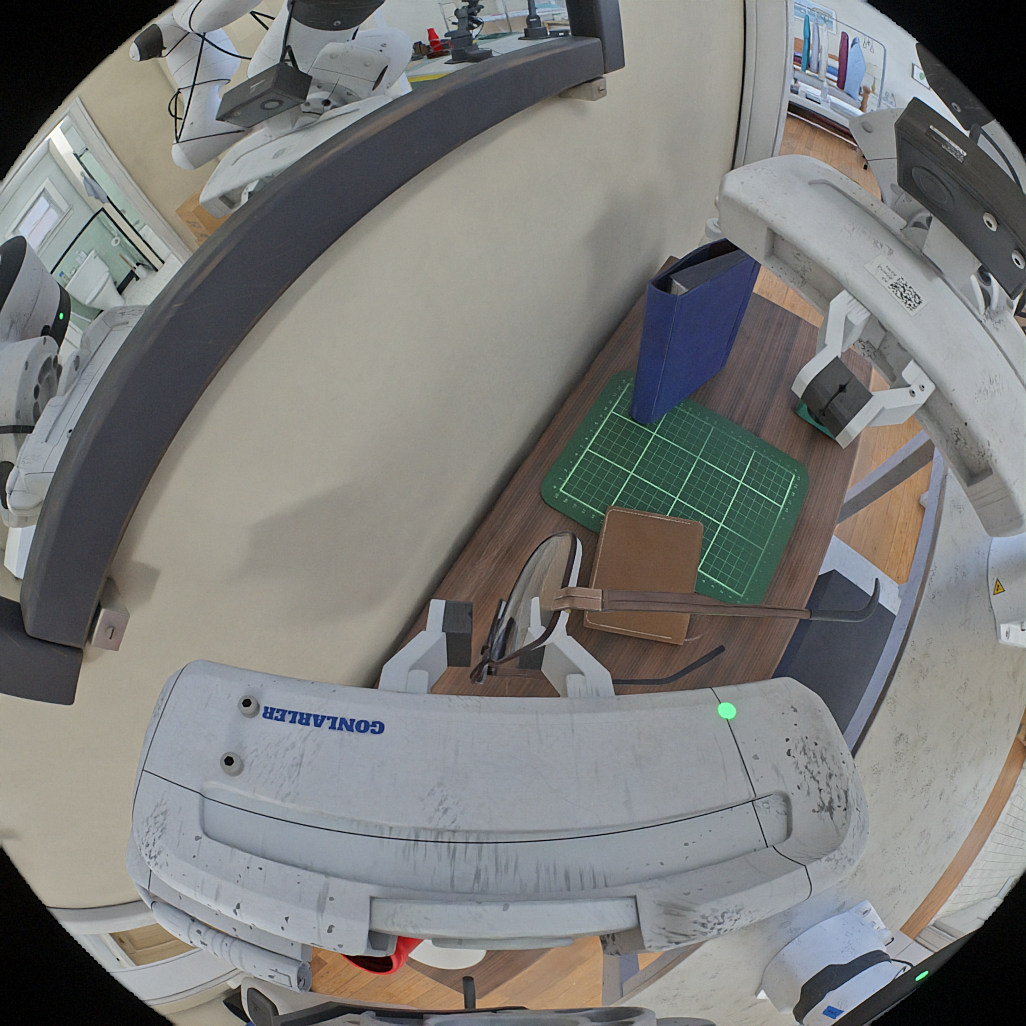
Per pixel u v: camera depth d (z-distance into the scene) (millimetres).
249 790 72
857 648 730
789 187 123
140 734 157
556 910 52
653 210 418
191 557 166
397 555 350
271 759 81
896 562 1040
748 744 95
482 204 210
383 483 284
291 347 166
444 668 144
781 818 76
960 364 90
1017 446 76
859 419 113
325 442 217
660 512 405
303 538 238
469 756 91
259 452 180
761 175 128
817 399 124
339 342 189
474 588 413
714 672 357
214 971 362
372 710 99
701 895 56
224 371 141
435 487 349
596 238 347
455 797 82
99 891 86
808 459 400
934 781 255
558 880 68
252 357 150
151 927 383
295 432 194
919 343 99
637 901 61
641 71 219
